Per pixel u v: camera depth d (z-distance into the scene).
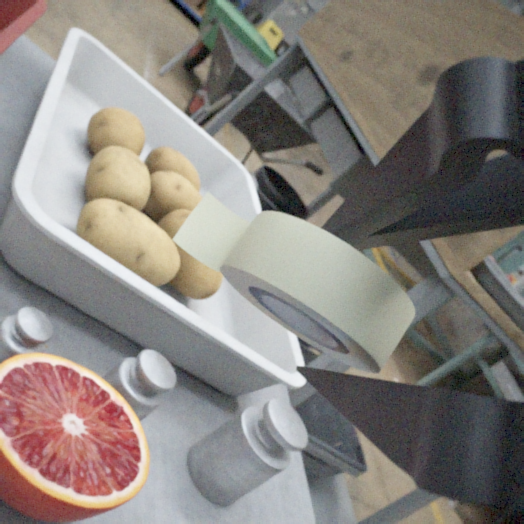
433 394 0.114
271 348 0.449
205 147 0.616
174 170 0.527
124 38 3.714
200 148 0.615
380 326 0.157
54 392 0.248
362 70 1.662
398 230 0.168
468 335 4.610
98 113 0.488
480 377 4.323
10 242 0.322
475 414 0.107
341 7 2.039
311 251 0.154
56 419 0.237
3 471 0.209
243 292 0.190
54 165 0.440
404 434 0.127
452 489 0.105
